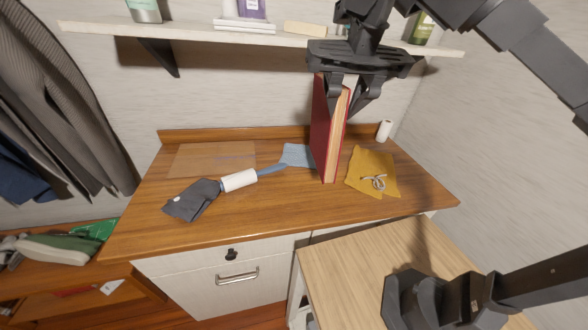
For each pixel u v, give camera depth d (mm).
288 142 855
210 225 505
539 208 529
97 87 610
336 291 447
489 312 281
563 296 224
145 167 832
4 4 428
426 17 567
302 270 478
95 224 903
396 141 1038
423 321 357
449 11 153
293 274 604
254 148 790
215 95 706
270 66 684
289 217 546
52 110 495
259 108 776
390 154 846
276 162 736
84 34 527
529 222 551
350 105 334
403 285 462
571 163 469
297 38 471
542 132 512
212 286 716
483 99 635
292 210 566
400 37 721
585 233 458
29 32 469
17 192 621
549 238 516
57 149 566
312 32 538
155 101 674
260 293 886
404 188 684
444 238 585
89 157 629
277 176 675
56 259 740
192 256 551
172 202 520
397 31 704
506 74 574
